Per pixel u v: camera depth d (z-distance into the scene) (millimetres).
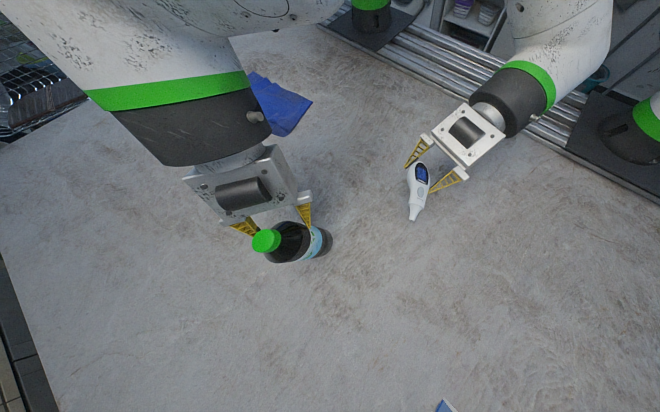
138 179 487
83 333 358
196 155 154
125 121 135
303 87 612
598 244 407
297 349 343
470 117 284
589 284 377
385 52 617
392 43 672
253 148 198
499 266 393
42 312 373
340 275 391
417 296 374
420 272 391
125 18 107
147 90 124
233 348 345
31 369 373
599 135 464
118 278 395
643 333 345
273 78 631
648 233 415
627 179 423
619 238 412
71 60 109
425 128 539
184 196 466
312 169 491
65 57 108
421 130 536
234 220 241
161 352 345
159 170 497
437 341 345
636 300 365
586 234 416
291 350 343
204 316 366
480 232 421
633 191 454
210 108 148
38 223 445
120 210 454
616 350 336
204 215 446
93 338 354
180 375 331
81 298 381
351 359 337
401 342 345
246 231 265
